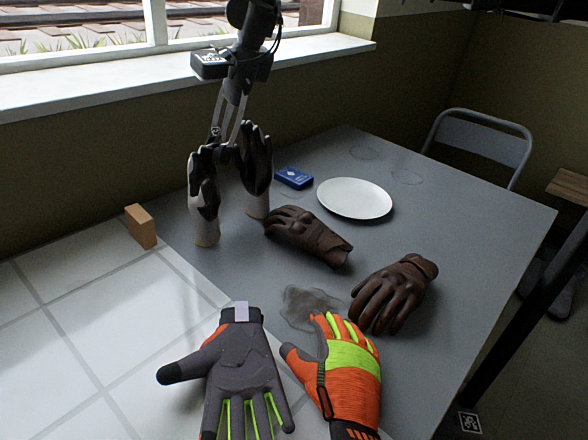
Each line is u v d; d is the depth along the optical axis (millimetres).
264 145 809
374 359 572
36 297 657
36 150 699
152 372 567
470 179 1175
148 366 574
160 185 952
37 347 582
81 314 638
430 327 689
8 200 702
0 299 647
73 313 638
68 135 729
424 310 721
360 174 1133
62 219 799
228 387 524
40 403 516
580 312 1777
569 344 1617
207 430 471
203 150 668
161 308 664
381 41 1418
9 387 529
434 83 2003
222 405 510
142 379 557
